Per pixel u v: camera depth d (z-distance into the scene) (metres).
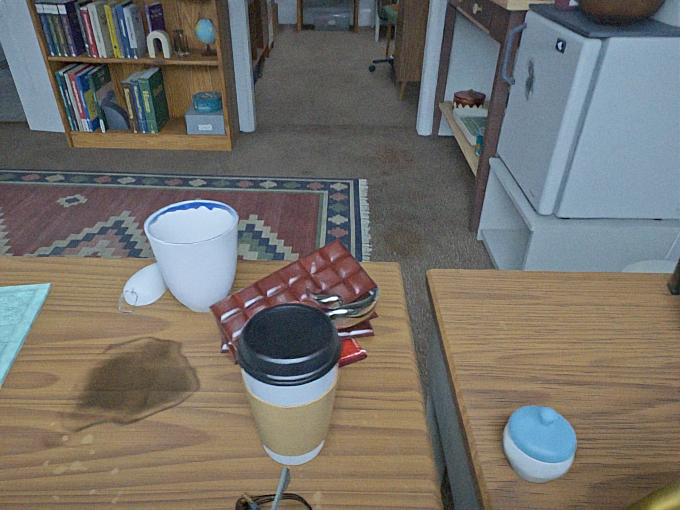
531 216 1.533
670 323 0.511
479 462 0.378
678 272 0.541
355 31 5.672
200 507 0.335
